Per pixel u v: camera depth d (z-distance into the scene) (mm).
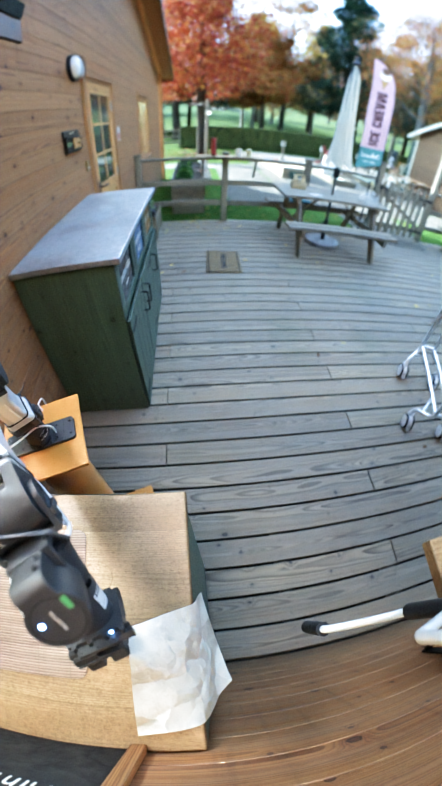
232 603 1226
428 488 1629
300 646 1103
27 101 834
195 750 298
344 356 2331
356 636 1127
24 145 937
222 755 287
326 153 7645
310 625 450
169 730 305
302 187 3269
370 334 2555
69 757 227
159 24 2477
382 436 1862
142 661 324
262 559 1366
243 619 1180
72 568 228
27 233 1143
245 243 3649
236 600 1236
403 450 1799
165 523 556
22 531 222
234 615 1190
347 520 1506
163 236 3727
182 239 3661
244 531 1453
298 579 1307
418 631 195
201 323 2481
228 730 382
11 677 325
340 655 849
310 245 3783
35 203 1165
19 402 514
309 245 3780
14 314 1114
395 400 2069
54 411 740
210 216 4358
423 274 3646
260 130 11855
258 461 1711
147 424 1837
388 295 3076
